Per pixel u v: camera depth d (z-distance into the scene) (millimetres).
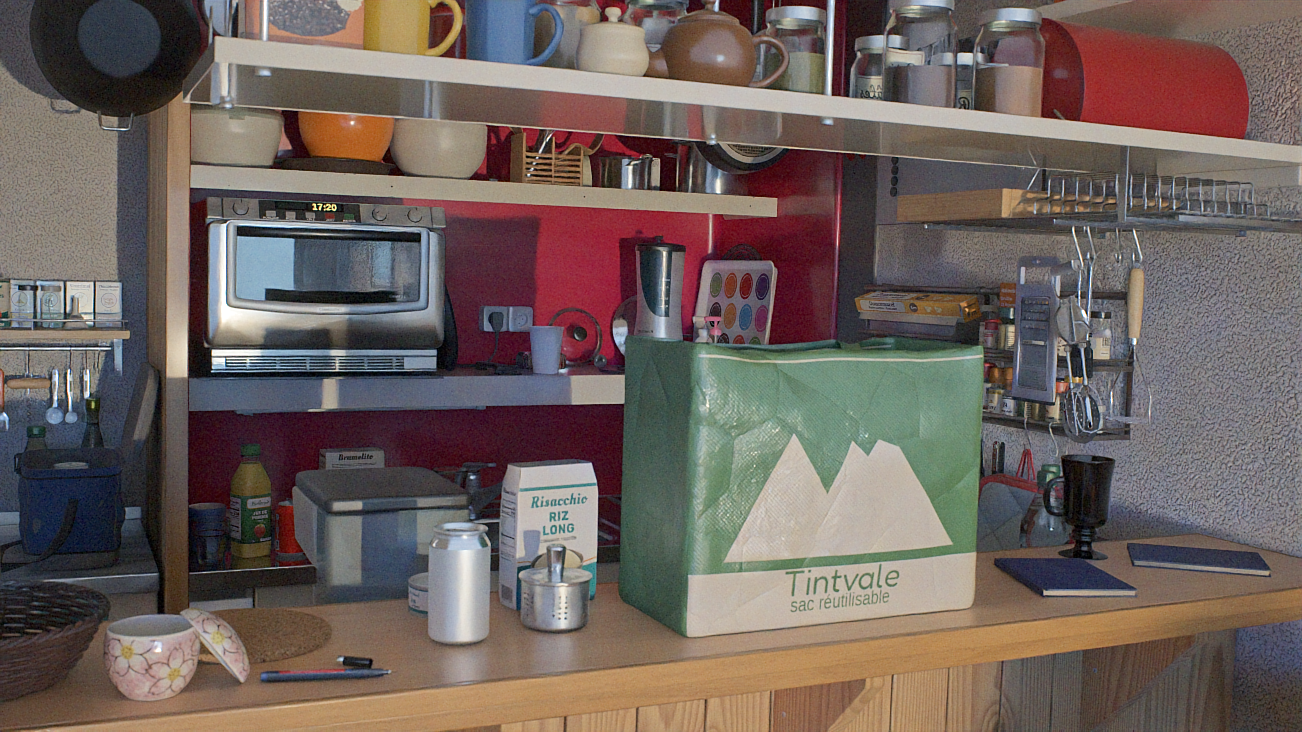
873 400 1529
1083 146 1806
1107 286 2358
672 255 3393
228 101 1574
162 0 2341
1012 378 2473
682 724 1668
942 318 2652
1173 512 2218
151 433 2898
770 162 2952
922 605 1581
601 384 3219
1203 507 2159
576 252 3526
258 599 2648
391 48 1417
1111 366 2274
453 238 3379
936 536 1577
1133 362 2297
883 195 2980
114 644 1170
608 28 1509
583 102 1505
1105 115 1912
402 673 1296
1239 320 2091
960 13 2736
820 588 1513
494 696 1279
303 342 2814
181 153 2497
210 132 2886
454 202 3373
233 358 2774
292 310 2796
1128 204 2048
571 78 1425
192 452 3142
